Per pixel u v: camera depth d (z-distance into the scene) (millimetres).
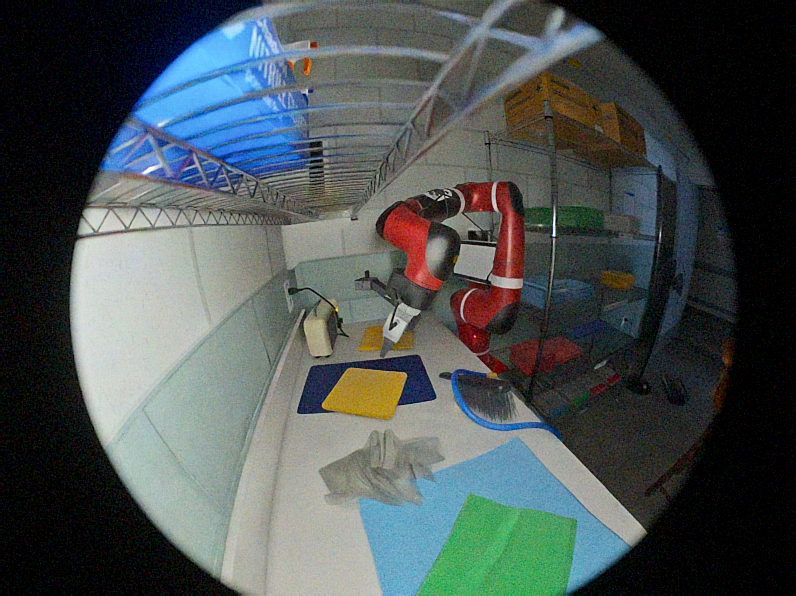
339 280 1090
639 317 1968
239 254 456
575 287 1087
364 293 1138
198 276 296
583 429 1296
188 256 267
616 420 1269
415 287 485
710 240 2074
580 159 1200
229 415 317
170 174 77
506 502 315
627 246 1563
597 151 938
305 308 1088
